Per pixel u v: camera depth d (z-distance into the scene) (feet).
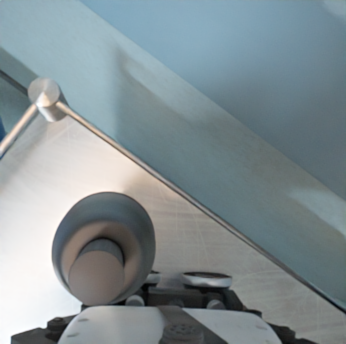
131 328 0.522
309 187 1.195
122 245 0.267
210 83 0.809
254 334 0.536
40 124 0.976
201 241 1.008
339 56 0.498
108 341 0.477
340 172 0.792
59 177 0.971
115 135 2.669
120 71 1.363
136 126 1.990
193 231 1.007
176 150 1.897
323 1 0.440
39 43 1.741
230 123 1.141
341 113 0.606
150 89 1.329
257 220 2.158
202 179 2.119
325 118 0.648
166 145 1.939
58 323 0.677
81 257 0.199
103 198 0.330
